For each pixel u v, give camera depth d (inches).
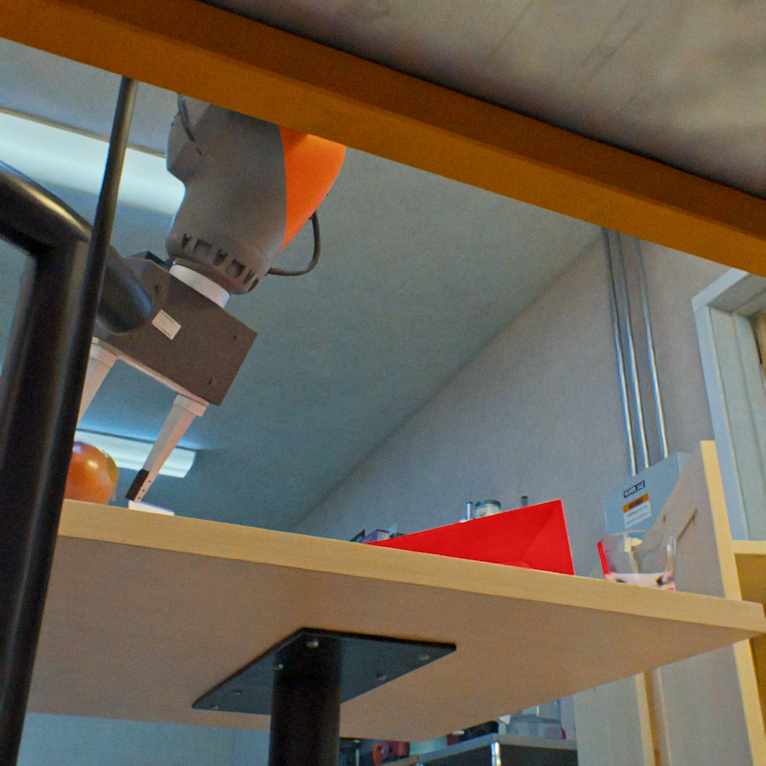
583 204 17.55
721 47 15.76
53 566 27.78
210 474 213.03
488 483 152.62
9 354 17.87
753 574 70.81
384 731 52.64
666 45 15.74
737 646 45.40
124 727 242.04
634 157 17.80
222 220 35.78
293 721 38.56
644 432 116.00
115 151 15.66
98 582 29.11
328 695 39.37
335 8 15.15
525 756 108.65
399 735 53.79
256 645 35.84
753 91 16.60
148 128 118.83
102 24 14.08
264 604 31.03
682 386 113.75
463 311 154.34
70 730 236.79
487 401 158.66
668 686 58.75
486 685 41.75
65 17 13.97
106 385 177.27
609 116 17.15
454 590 29.50
